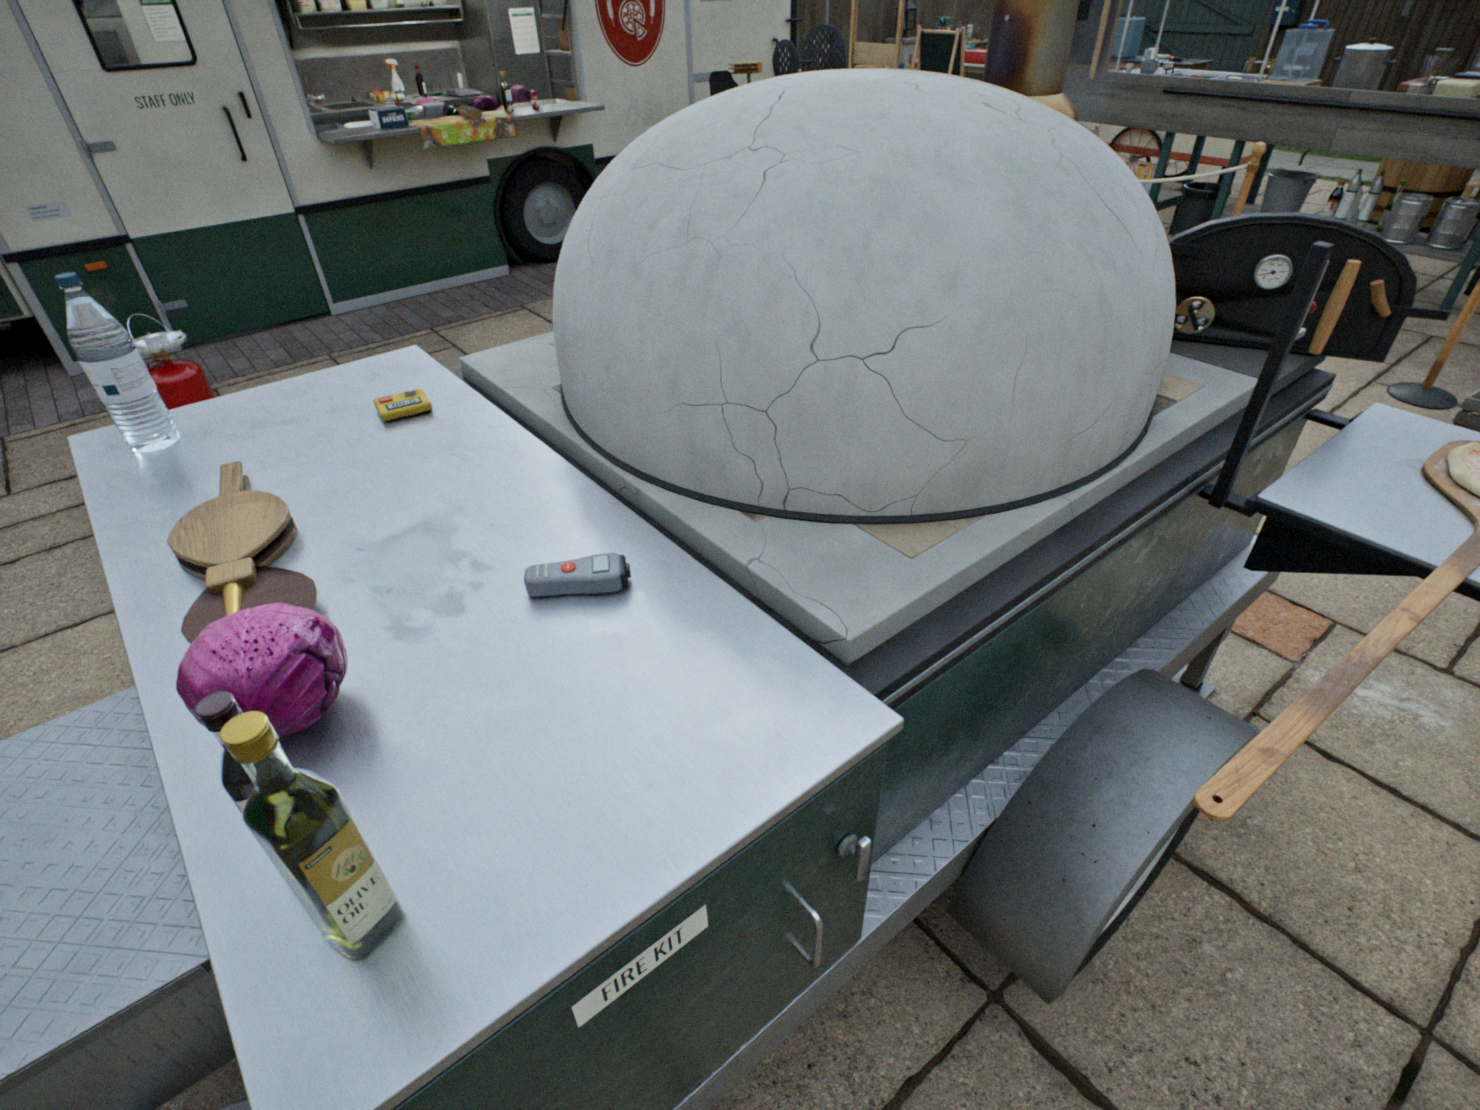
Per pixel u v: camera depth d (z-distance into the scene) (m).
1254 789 0.924
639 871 0.781
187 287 4.429
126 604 1.130
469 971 0.706
